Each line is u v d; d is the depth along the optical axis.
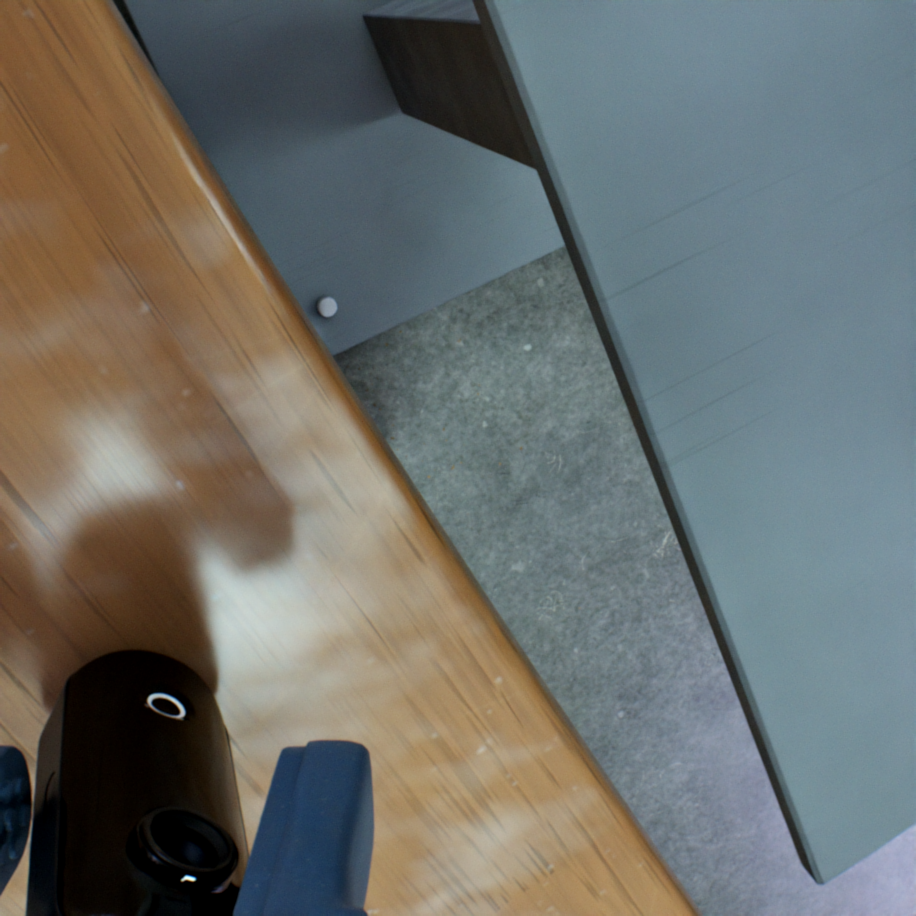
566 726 0.207
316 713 0.185
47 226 0.154
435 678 0.192
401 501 0.183
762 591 0.285
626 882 0.219
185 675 0.170
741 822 1.439
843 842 0.318
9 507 0.160
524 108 0.236
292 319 0.170
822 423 0.280
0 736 0.166
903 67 0.266
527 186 1.122
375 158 1.060
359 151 1.053
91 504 0.164
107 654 0.167
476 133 0.816
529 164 0.719
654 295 0.254
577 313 1.188
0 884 0.131
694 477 0.269
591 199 0.244
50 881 0.123
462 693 0.195
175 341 0.164
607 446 1.236
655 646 1.321
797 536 0.285
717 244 0.258
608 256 0.248
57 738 0.150
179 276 0.162
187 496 0.169
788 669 0.294
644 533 1.279
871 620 0.301
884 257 0.276
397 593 0.186
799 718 0.300
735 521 0.277
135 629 0.171
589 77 0.237
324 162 1.043
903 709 0.314
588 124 0.240
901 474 0.293
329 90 1.030
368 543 0.182
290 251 1.049
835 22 0.256
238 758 0.182
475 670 0.195
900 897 1.597
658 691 1.338
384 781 0.193
